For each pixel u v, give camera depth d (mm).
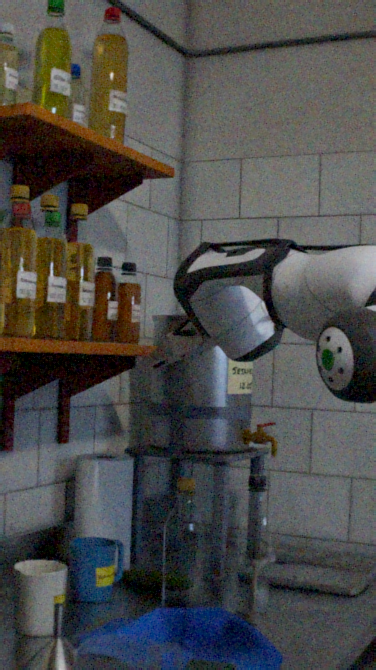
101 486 1600
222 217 2089
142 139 1958
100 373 1649
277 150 2032
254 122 2061
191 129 2136
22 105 1241
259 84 2059
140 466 1739
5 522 1534
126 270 1604
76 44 1700
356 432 1919
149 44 1974
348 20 1964
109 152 1468
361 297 960
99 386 1818
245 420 1743
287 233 2012
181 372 1703
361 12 1950
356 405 1922
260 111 2055
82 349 1385
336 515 1930
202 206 2114
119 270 1881
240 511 2035
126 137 1893
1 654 1165
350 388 884
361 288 958
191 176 2131
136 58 1922
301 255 1096
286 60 2030
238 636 1221
